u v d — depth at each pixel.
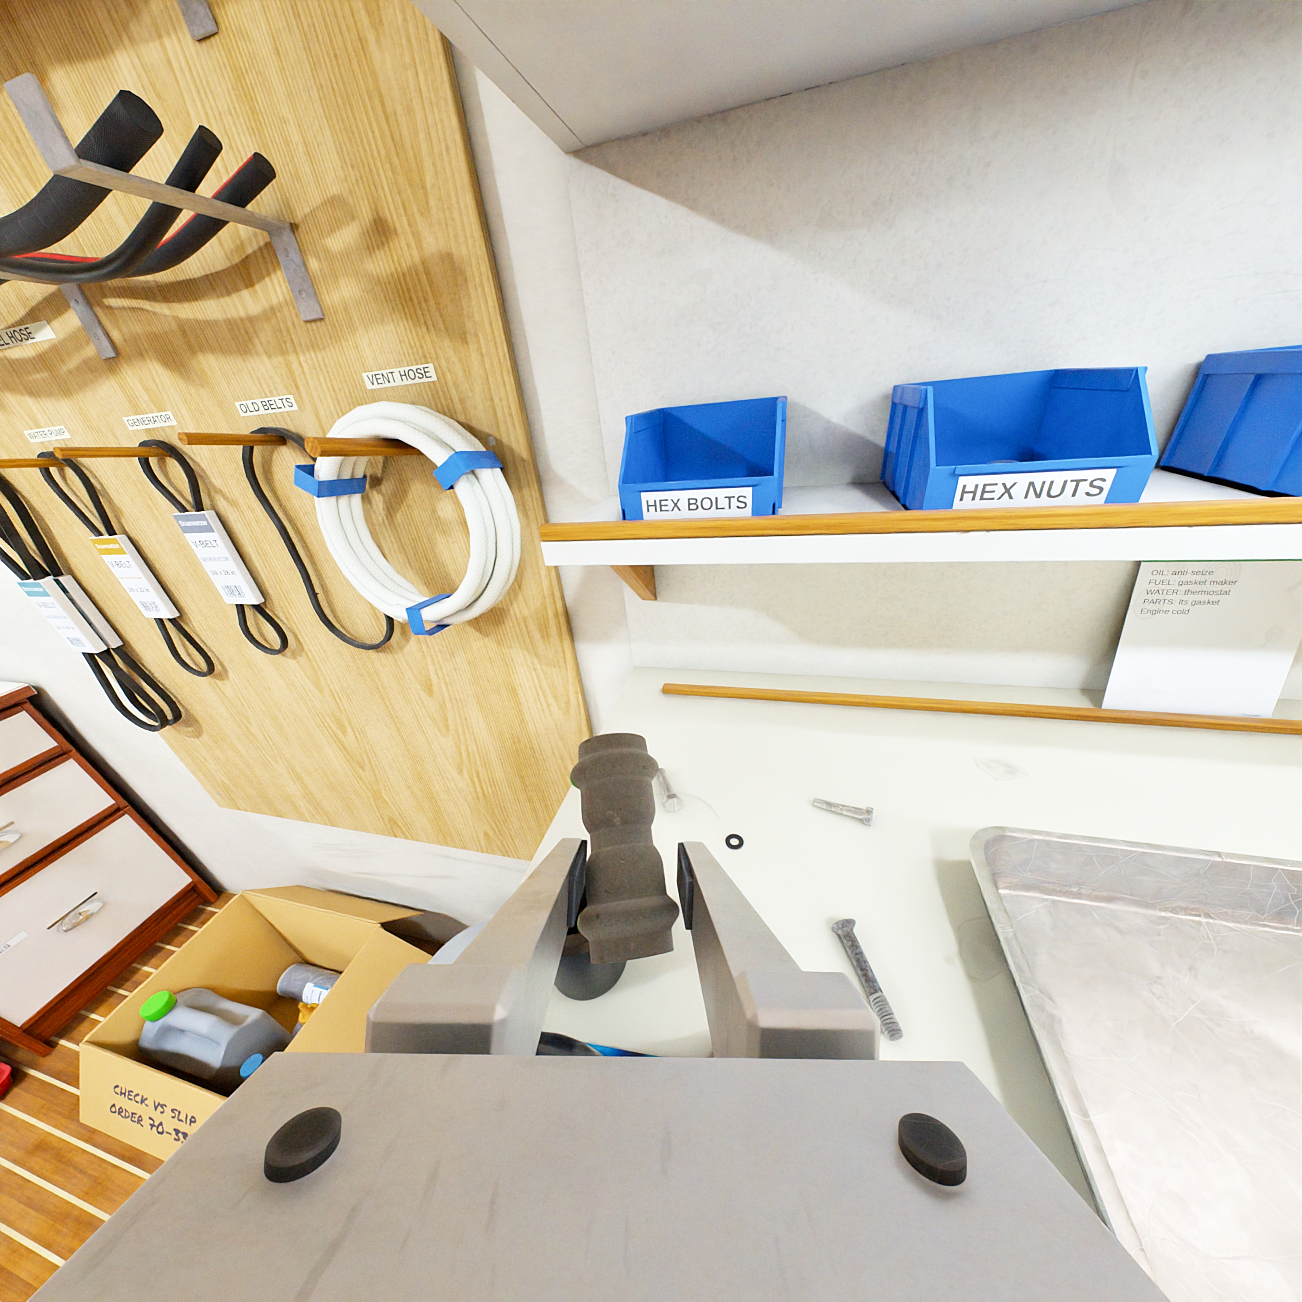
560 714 0.655
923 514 0.273
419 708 0.723
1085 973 0.254
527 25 0.228
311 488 0.462
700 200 0.346
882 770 0.397
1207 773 0.362
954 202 0.315
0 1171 0.908
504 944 0.088
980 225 0.318
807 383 0.388
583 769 0.158
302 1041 0.785
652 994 0.266
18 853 1.012
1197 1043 0.225
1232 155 0.278
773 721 0.467
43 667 0.975
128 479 0.622
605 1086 0.054
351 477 0.497
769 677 0.536
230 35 0.358
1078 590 0.419
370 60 0.346
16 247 0.365
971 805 0.358
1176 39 0.263
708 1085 0.054
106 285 0.488
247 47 0.359
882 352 0.366
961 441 0.375
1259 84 0.264
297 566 0.608
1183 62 0.266
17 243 0.362
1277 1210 0.181
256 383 0.504
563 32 0.235
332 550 0.512
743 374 0.396
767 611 0.503
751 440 0.411
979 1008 0.246
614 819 0.151
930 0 0.240
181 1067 0.858
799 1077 0.056
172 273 0.464
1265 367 0.278
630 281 0.381
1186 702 0.412
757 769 0.412
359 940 1.015
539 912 0.103
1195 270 0.305
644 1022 0.255
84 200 0.332
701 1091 0.053
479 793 0.803
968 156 0.303
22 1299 0.767
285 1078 0.053
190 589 0.708
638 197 0.353
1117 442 0.273
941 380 0.358
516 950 0.086
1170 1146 0.197
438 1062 0.056
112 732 1.054
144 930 1.266
